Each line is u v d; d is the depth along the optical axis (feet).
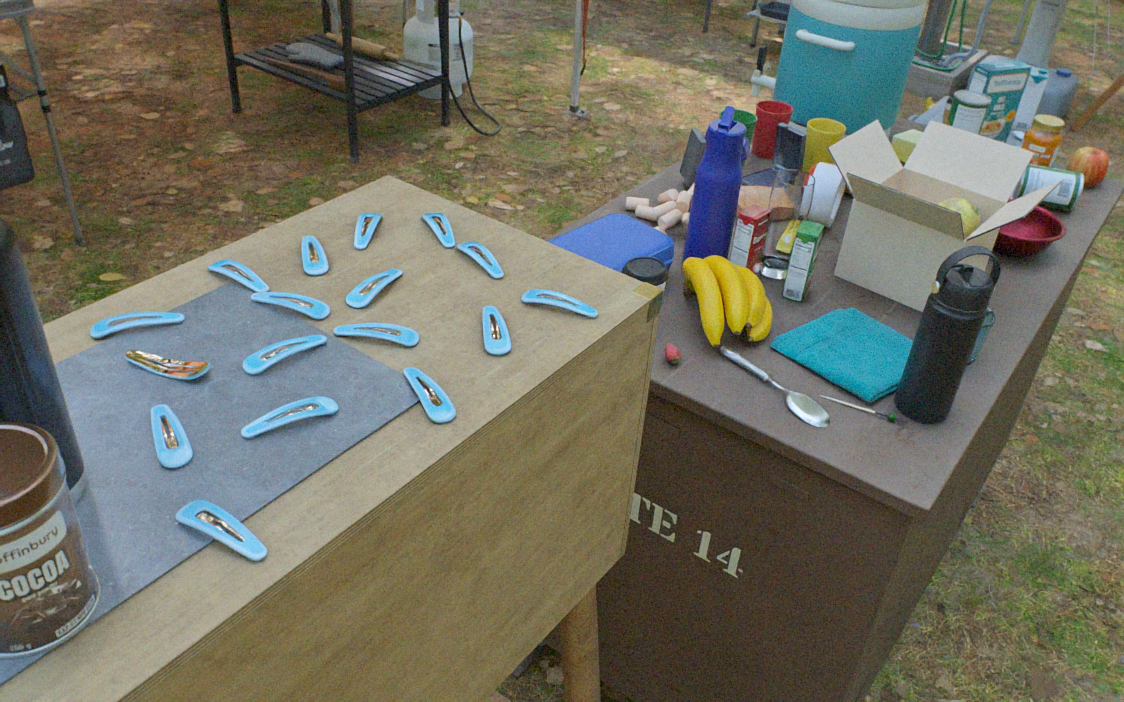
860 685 5.134
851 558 4.221
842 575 4.295
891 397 4.397
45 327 2.999
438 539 2.808
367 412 2.762
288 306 3.127
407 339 3.046
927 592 7.199
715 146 4.795
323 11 14.116
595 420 3.398
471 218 3.777
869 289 5.168
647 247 4.877
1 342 2.057
